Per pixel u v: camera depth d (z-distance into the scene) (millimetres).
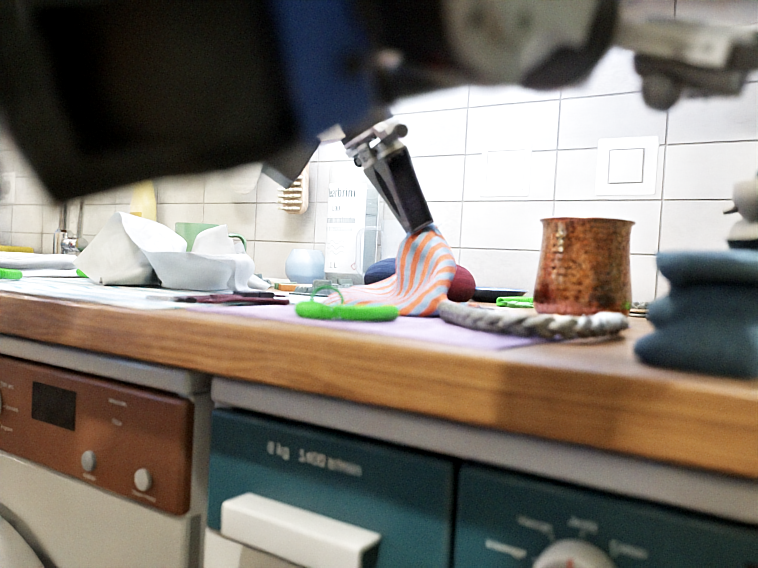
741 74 245
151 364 560
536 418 330
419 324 478
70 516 623
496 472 388
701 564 326
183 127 140
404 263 632
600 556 347
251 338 435
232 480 502
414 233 637
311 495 460
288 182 596
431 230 642
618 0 243
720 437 285
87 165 133
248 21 137
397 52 193
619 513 348
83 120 142
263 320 474
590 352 385
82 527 612
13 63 118
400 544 421
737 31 238
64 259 955
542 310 619
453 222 1055
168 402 541
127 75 133
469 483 395
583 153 943
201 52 134
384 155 588
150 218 1306
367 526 435
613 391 310
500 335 438
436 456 415
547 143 972
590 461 358
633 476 346
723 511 324
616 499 351
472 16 164
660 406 299
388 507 426
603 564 342
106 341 520
